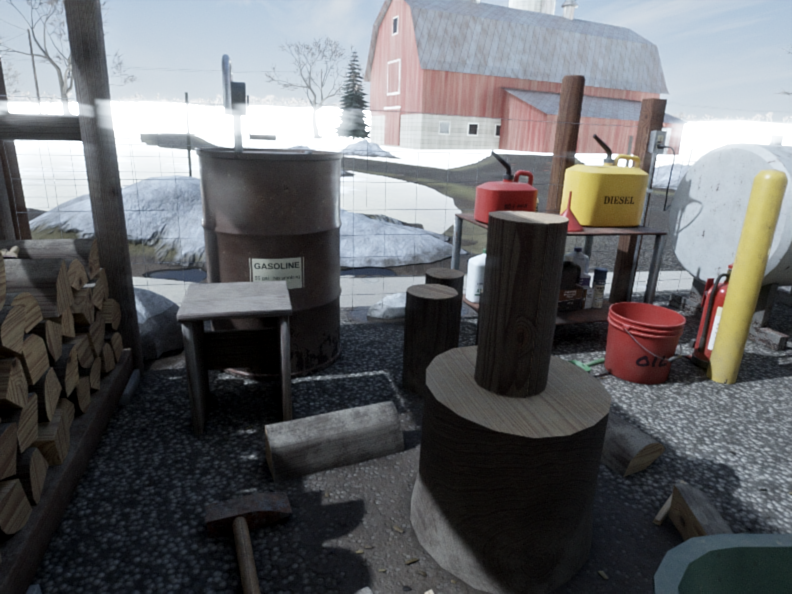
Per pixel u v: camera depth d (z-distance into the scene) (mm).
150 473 1439
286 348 1624
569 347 2447
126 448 1545
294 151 2266
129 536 1212
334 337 2166
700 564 399
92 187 1723
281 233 1841
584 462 1062
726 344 2090
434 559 1186
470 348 1398
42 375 1218
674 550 407
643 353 2052
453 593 1098
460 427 1063
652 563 1194
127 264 1851
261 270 1873
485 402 1116
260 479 1436
